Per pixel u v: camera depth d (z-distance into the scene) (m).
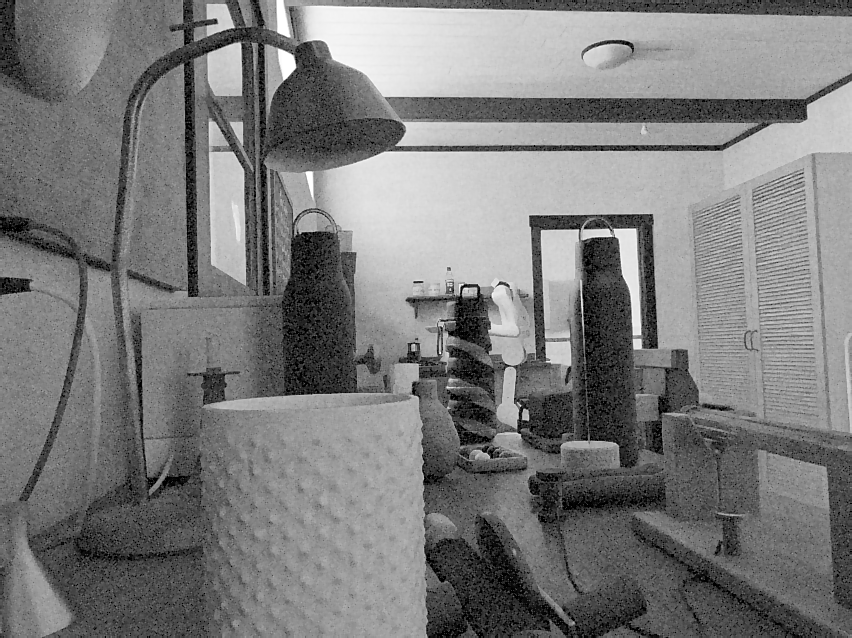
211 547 0.206
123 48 0.739
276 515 0.193
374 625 0.198
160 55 0.888
